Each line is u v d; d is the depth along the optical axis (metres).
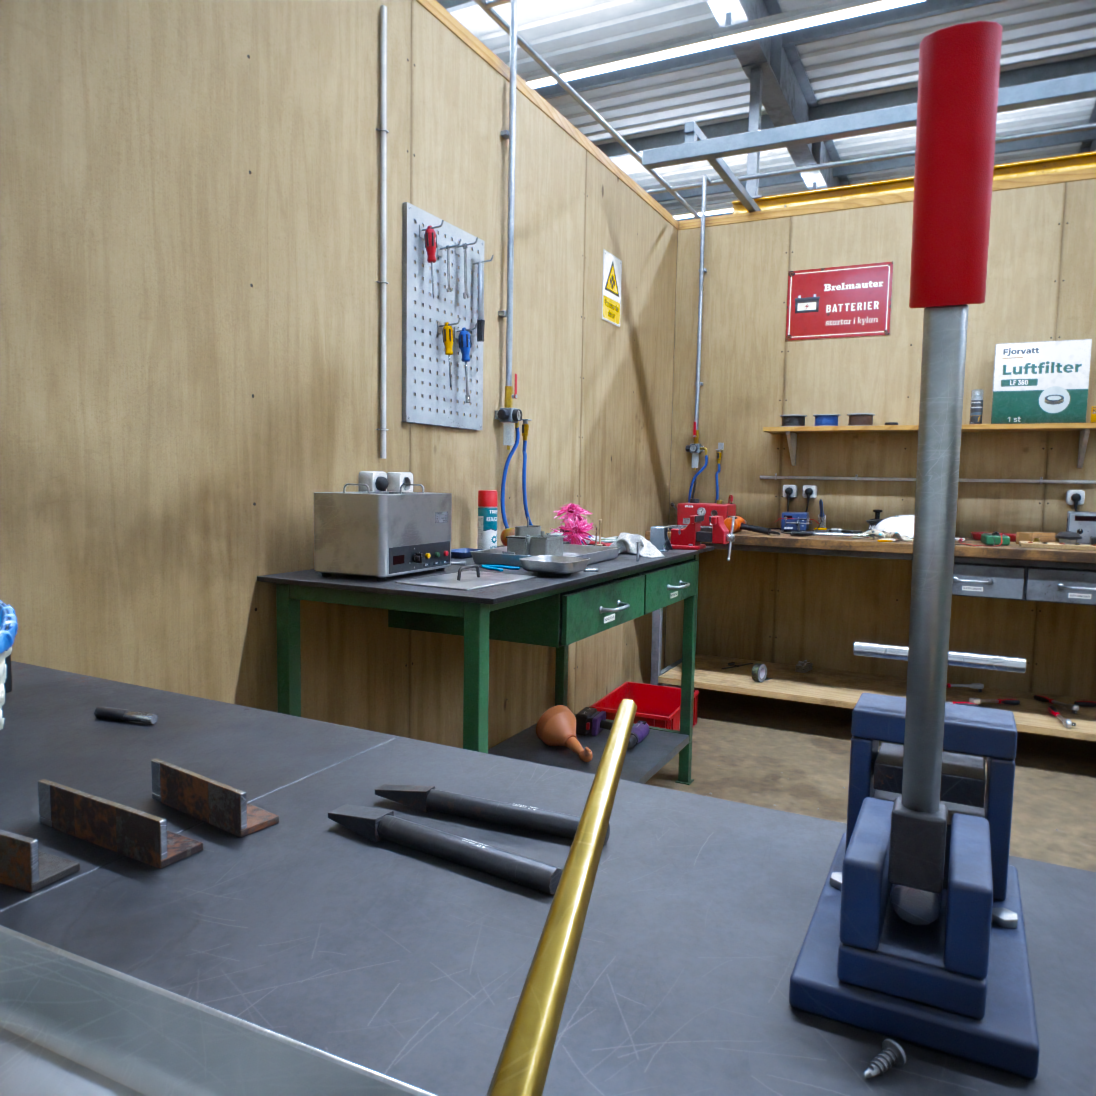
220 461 1.829
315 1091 0.292
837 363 4.143
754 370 4.332
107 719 0.801
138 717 0.786
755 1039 0.358
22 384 1.440
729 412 4.408
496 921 0.449
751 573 4.414
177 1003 0.323
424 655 2.568
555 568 2.001
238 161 1.827
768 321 4.282
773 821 0.588
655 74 7.523
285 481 2.006
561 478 3.360
